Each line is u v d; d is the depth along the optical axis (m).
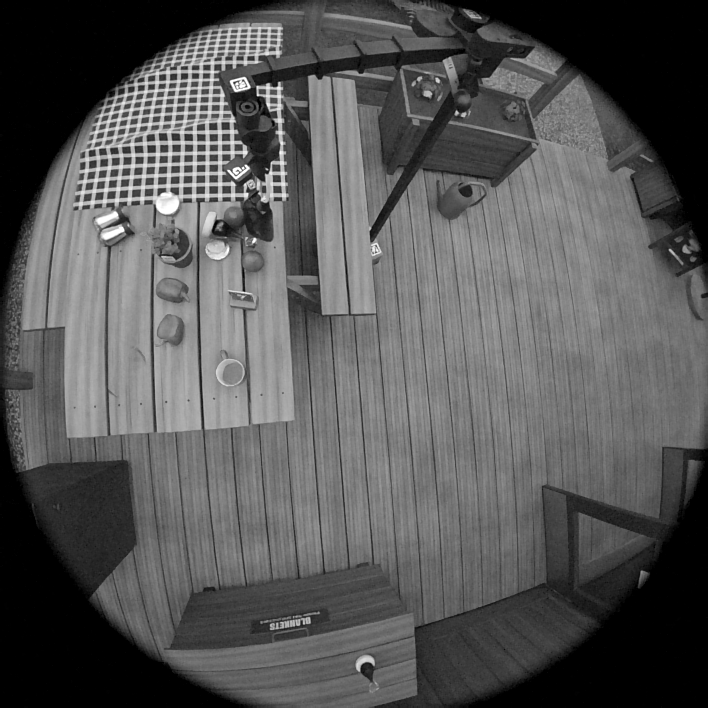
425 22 0.660
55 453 1.429
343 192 1.458
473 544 1.917
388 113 1.836
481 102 1.781
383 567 1.772
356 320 1.879
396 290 1.971
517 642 1.526
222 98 1.063
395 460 1.851
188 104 1.031
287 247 1.826
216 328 0.993
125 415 0.904
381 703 1.169
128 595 1.436
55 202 1.145
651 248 2.610
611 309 2.396
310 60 0.574
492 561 1.936
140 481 1.525
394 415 1.877
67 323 0.884
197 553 1.553
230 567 1.583
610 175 2.604
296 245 1.839
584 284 2.345
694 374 2.659
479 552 1.921
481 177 2.208
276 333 1.036
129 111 0.976
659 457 2.409
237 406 0.986
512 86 2.427
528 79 2.492
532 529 2.028
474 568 1.903
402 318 1.950
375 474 1.816
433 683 1.347
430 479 1.891
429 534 1.856
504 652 1.470
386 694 1.180
